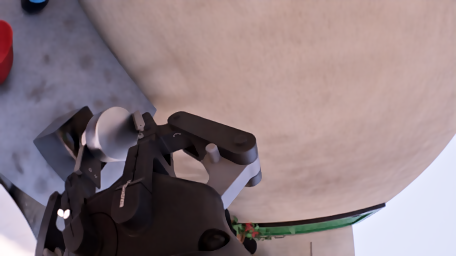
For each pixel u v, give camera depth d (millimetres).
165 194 55
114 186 63
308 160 551
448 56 165
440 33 143
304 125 421
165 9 236
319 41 255
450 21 105
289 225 1431
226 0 224
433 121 332
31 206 97
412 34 183
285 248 2437
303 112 387
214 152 68
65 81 181
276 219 1386
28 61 114
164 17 247
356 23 213
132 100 323
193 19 250
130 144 116
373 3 176
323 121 403
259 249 2586
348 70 286
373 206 1169
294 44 268
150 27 260
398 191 905
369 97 324
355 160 539
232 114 415
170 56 307
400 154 497
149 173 61
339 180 679
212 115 423
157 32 268
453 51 146
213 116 426
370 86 302
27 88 117
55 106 164
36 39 121
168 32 269
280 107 383
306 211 1138
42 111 142
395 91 294
